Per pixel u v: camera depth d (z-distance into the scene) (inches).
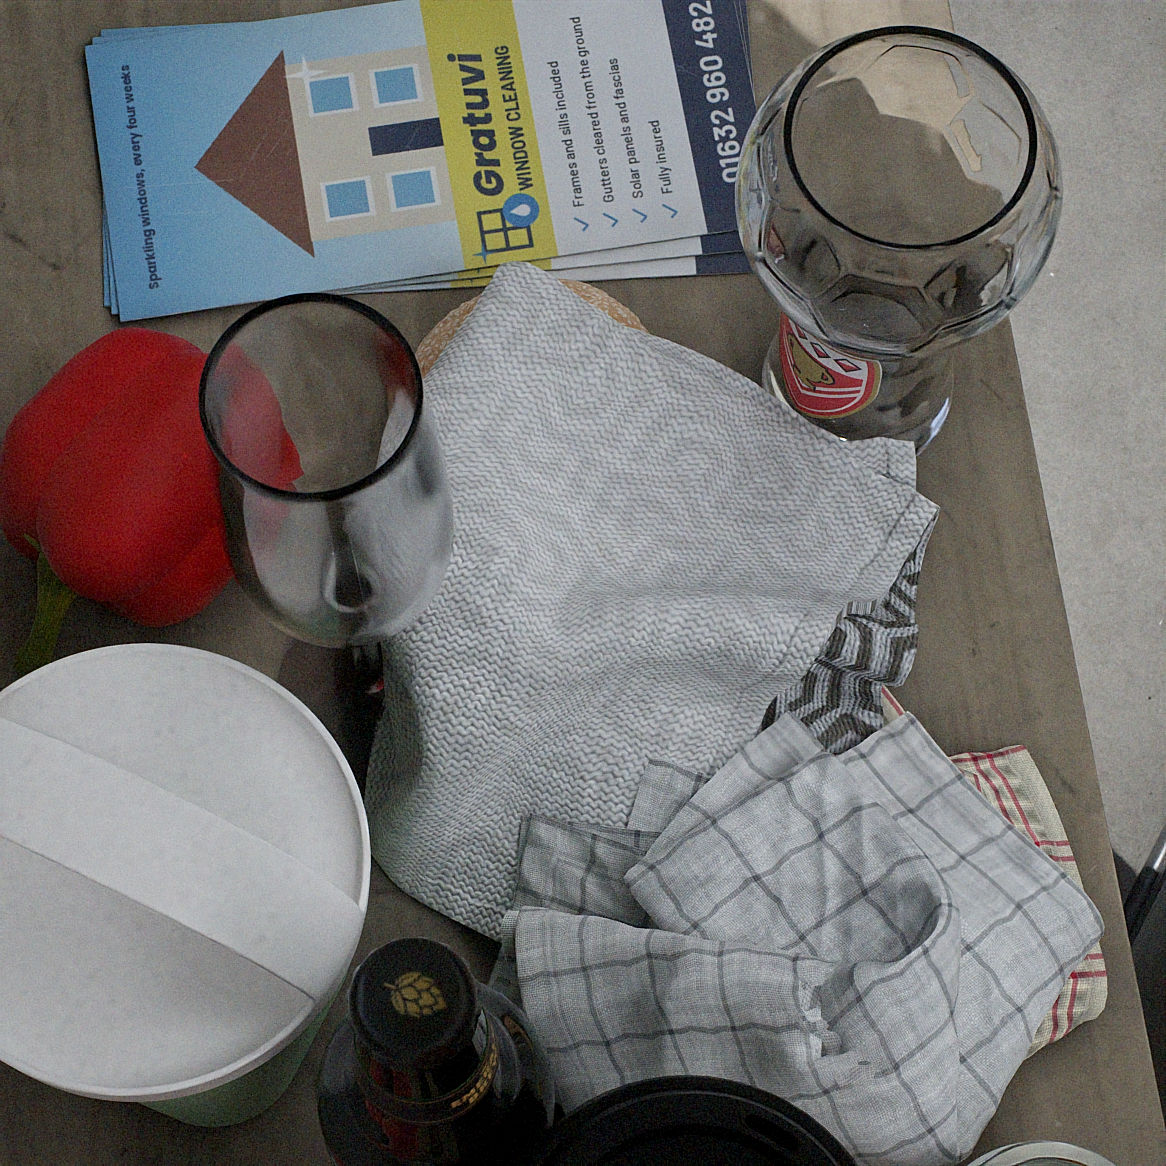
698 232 36.50
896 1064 30.49
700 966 31.31
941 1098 30.58
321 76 37.14
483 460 33.09
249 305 36.32
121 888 27.86
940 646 35.01
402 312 36.31
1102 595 61.28
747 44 37.42
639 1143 27.53
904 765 33.08
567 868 32.99
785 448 34.63
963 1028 31.29
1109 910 34.04
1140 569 61.47
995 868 32.33
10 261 36.49
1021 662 34.96
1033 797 34.16
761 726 33.18
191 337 36.19
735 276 36.48
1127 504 61.91
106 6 37.59
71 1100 33.30
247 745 29.89
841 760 32.83
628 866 32.61
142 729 29.94
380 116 36.97
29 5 37.59
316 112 36.99
